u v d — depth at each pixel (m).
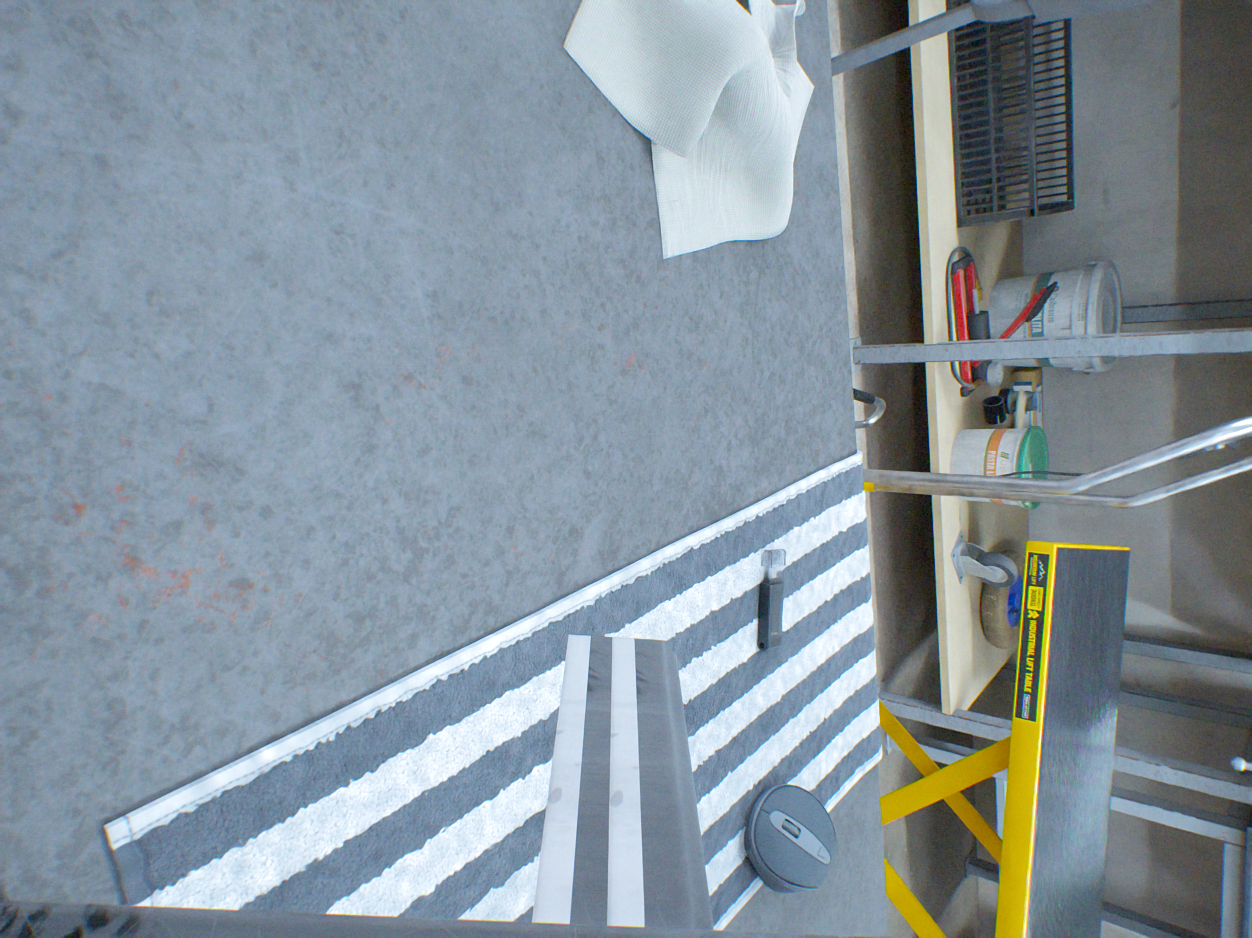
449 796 0.403
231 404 0.320
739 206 0.556
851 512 0.696
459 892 0.411
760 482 0.600
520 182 0.420
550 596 0.451
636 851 0.077
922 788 1.257
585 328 0.460
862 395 1.565
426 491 0.388
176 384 0.305
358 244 0.356
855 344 2.008
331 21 0.342
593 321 0.464
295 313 0.337
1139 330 2.190
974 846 2.853
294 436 0.340
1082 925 1.345
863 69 1.976
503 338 0.418
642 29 0.466
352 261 0.355
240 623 0.327
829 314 0.661
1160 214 2.100
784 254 0.607
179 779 0.313
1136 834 2.513
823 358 0.658
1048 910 1.185
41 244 0.273
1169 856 2.467
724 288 0.555
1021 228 2.271
